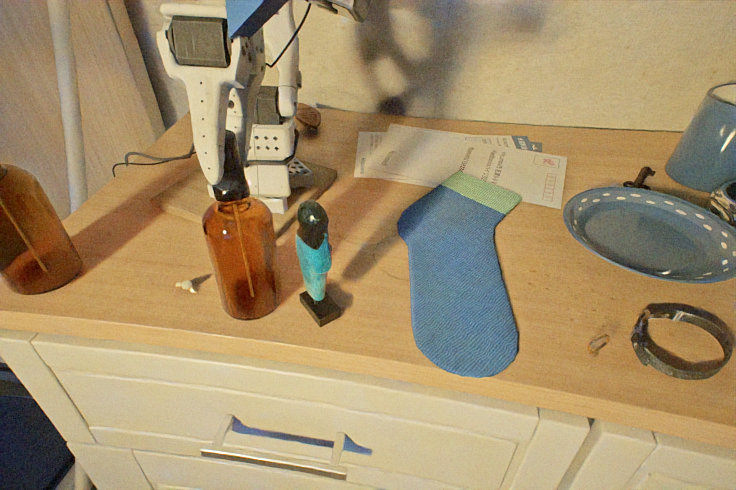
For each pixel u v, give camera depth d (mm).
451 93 688
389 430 407
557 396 346
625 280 433
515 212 511
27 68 735
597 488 398
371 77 693
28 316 393
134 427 479
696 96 647
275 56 409
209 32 270
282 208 476
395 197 530
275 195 461
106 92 735
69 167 610
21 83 754
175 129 641
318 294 364
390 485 470
